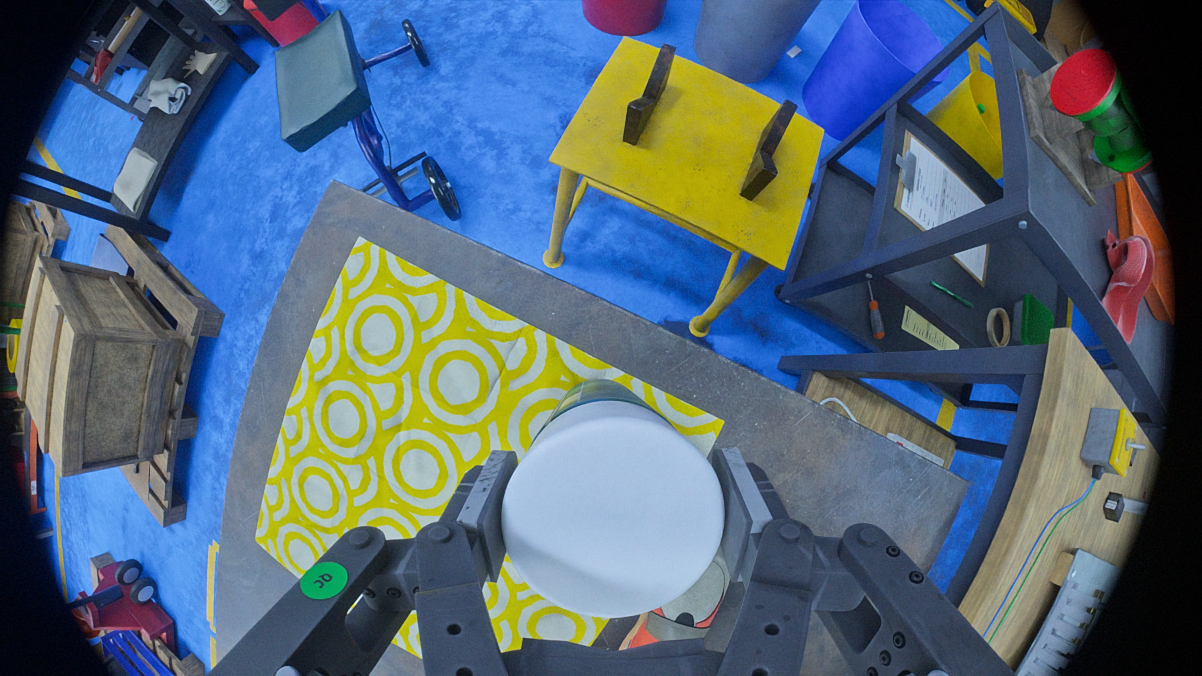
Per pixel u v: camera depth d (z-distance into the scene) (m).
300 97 0.615
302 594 0.055
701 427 0.282
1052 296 0.614
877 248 0.626
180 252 1.133
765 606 0.052
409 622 0.268
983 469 1.029
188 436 1.028
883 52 0.697
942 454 0.831
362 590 0.064
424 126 1.149
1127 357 0.240
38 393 0.475
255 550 0.274
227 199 1.146
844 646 0.058
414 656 0.266
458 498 0.100
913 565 0.055
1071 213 0.287
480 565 0.085
